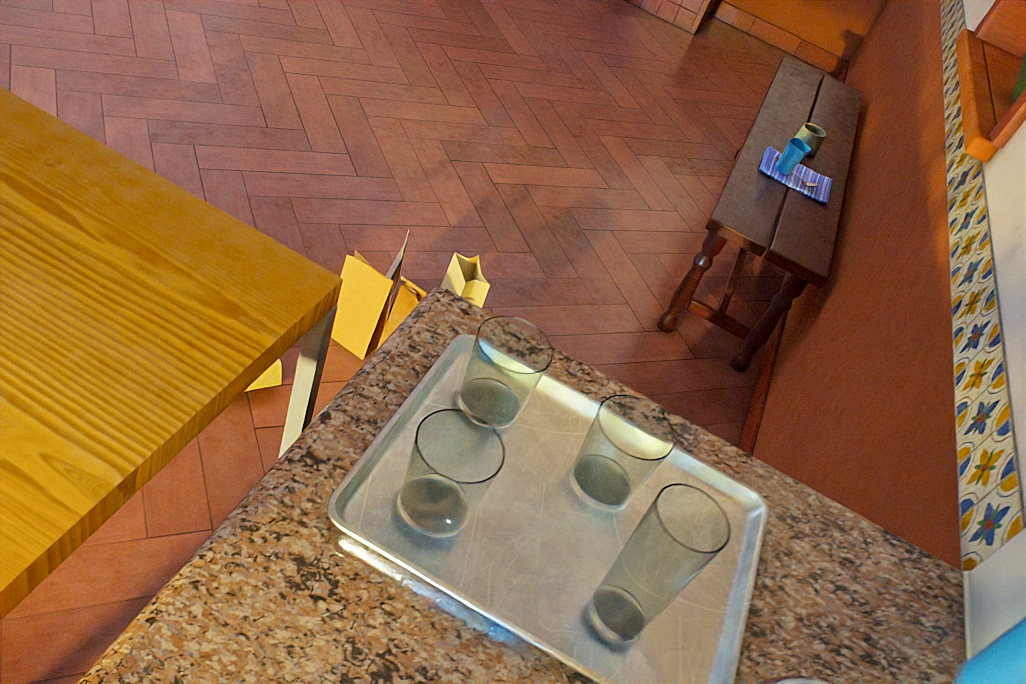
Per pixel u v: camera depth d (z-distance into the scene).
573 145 3.358
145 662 0.606
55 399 0.660
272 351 0.779
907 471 1.246
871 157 2.761
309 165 2.717
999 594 0.854
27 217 0.790
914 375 1.415
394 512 0.758
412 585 0.714
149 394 0.691
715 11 5.023
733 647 0.746
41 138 0.875
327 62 3.229
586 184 3.171
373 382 0.864
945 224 1.670
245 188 2.533
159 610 0.637
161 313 0.756
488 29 3.909
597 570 0.781
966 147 1.618
